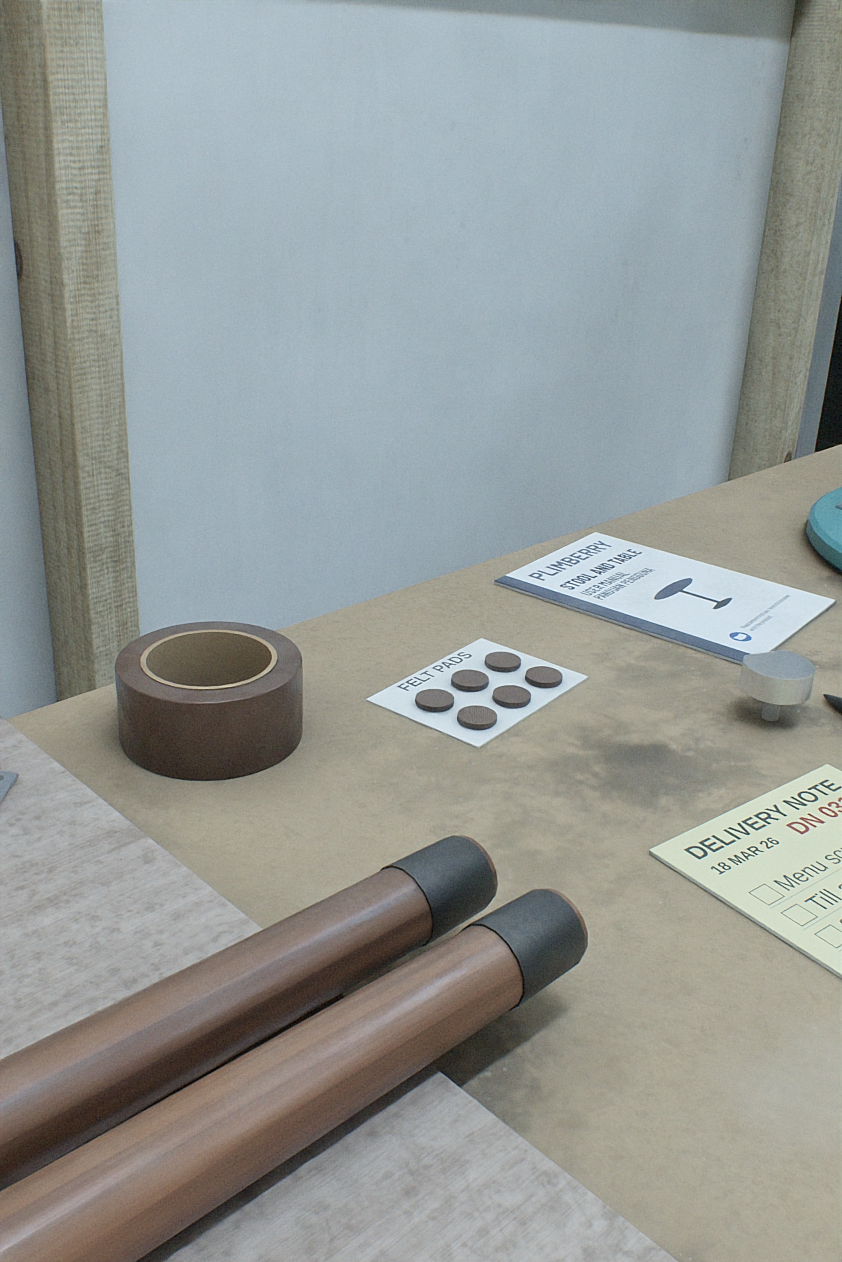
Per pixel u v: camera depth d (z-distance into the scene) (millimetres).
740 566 975
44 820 579
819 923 559
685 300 1453
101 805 593
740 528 1058
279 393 1080
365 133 1051
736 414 1615
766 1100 463
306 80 993
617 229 1324
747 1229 410
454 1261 371
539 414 1336
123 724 670
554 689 767
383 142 1067
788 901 574
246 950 447
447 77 1093
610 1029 496
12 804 591
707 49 1329
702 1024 500
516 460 1334
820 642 848
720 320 1517
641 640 841
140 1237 352
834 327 1579
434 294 1169
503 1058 479
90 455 891
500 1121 422
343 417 1141
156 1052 408
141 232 936
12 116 823
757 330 1560
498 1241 378
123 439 905
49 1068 390
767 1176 431
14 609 968
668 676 791
